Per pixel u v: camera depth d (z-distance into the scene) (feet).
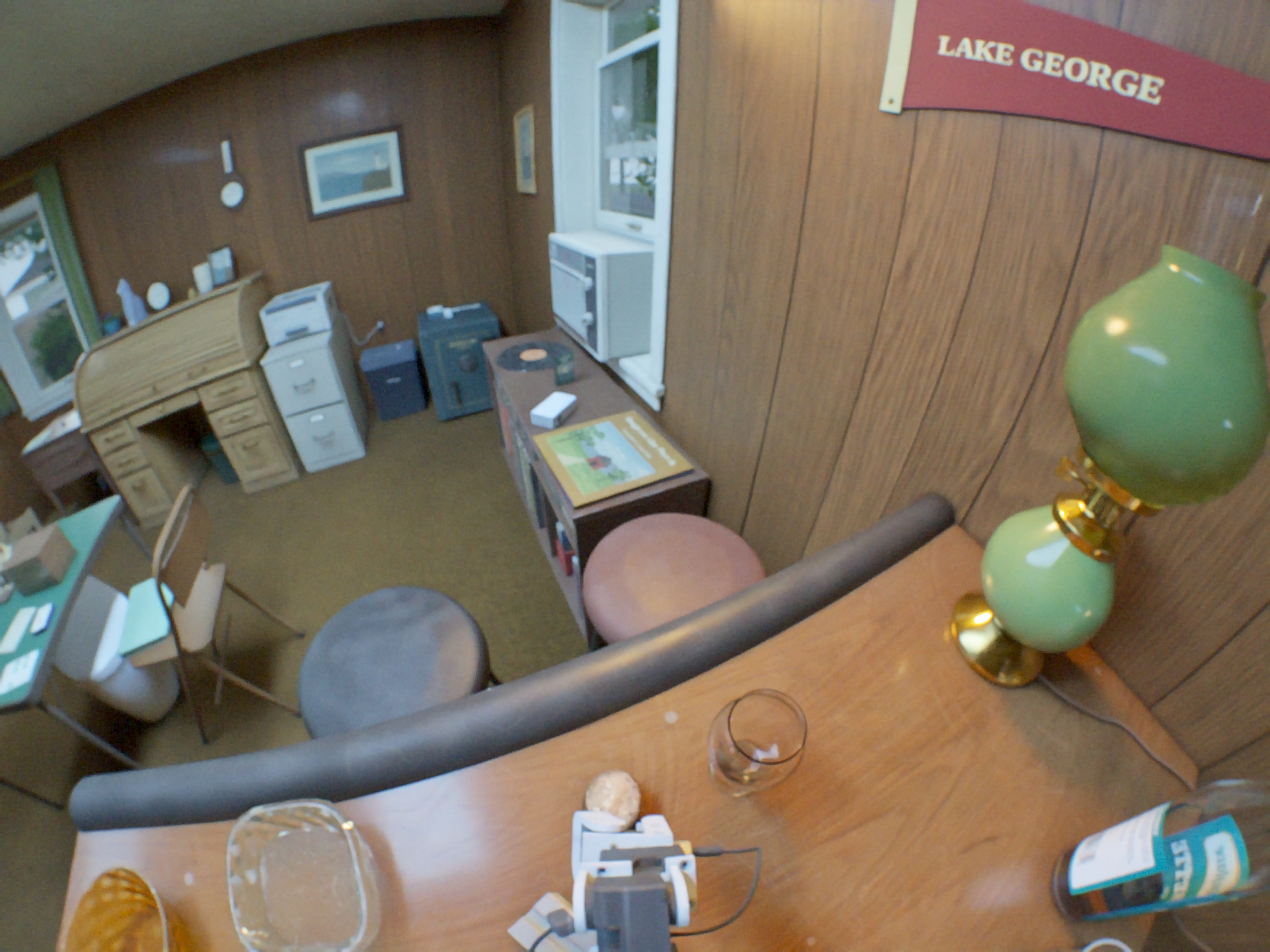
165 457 5.737
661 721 1.112
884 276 1.728
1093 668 1.065
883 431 2.002
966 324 1.443
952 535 1.669
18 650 1.373
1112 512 0.775
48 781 1.827
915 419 1.811
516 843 0.837
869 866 0.757
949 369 1.579
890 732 1.041
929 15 0.922
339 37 4.452
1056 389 1.165
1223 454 0.393
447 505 6.634
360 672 1.954
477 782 0.951
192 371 5.085
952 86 1.036
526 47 4.697
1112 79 0.516
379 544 5.916
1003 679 1.078
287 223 6.117
